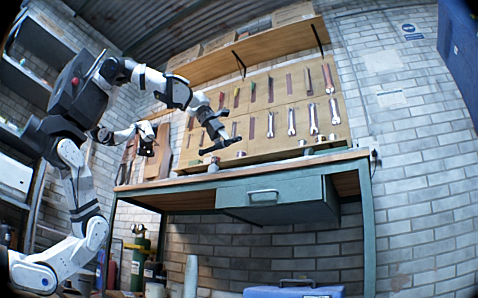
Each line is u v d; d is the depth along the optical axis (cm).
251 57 197.7
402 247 98.3
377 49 150.5
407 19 145.2
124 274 183.0
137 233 167.5
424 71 124.9
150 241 172.8
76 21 199.0
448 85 112.0
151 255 176.1
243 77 205.8
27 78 125.7
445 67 116.3
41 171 130.5
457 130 101.2
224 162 165.8
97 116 89.4
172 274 159.2
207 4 223.2
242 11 233.5
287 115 164.7
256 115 178.2
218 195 101.6
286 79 178.5
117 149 251.1
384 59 144.5
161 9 222.8
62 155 73.3
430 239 91.2
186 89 93.8
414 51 133.5
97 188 219.1
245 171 99.4
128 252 190.7
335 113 145.9
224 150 179.5
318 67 168.4
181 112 228.9
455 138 100.8
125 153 238.7
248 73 204.9
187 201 147.7
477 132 89.0
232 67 210.1
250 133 174.0
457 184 92.4
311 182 84.3
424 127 114.4
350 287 103.5
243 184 99.1
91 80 84.3
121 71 84.7
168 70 221.4
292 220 119.0
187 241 164.9
